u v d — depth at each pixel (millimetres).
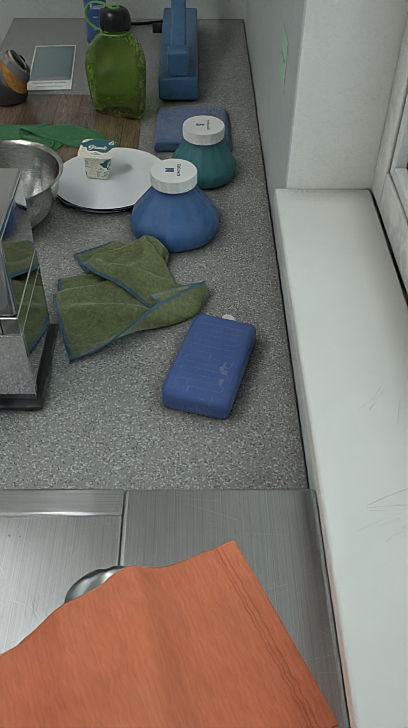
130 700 571
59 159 1161
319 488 682
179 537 723
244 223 1207
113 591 642
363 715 533
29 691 605
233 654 636
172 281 1072
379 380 779
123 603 630
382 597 600
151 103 1523
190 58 1550
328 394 763
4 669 624
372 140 1004
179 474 839
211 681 618
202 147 1247
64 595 678
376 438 721
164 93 1504
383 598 599
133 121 1461
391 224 948
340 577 613
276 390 936
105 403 917
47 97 1535
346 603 596
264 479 835
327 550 640
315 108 969
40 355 924
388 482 683
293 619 663
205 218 1138
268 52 1284
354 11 879
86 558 706
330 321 846
